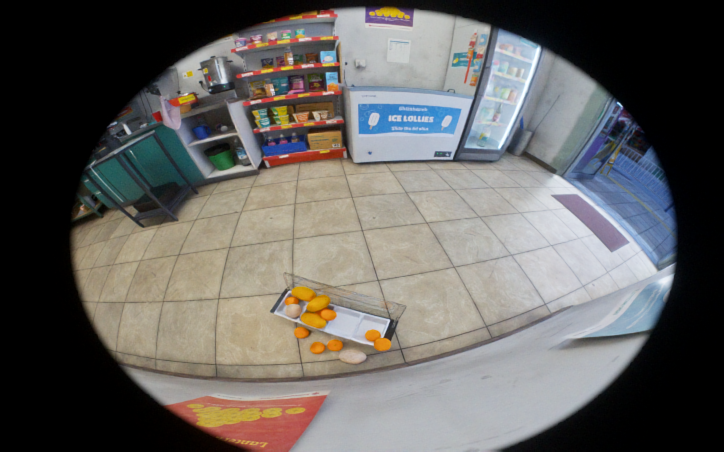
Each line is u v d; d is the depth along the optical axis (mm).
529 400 129
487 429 100
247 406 230
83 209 1054
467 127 1478
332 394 347
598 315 346
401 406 224
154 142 963
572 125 1421
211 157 1373
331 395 339
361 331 719
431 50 1109
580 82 972
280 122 1398
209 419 141
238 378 546
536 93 1529
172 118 853
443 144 1639
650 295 209
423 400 234
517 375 225
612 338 174
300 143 1607
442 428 126
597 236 1175
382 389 348
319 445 111
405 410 204
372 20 775
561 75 1107
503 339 623
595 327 260
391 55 1151
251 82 1122
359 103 1174
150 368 480
